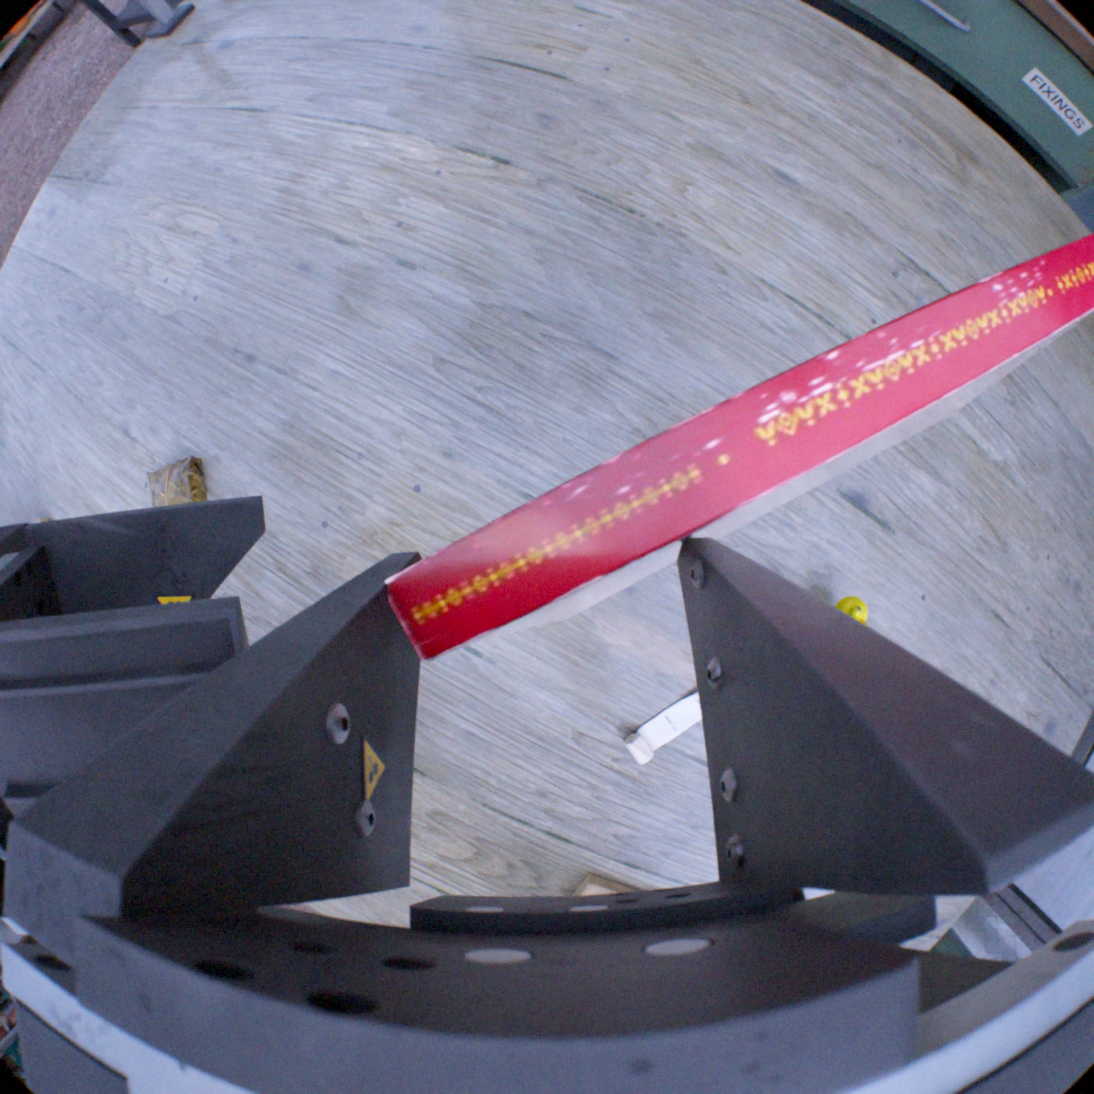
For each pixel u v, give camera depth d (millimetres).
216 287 322
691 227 306
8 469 349
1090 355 289
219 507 120
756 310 310
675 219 306
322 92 300
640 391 320
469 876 363
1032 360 297
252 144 307
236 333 326
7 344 335
